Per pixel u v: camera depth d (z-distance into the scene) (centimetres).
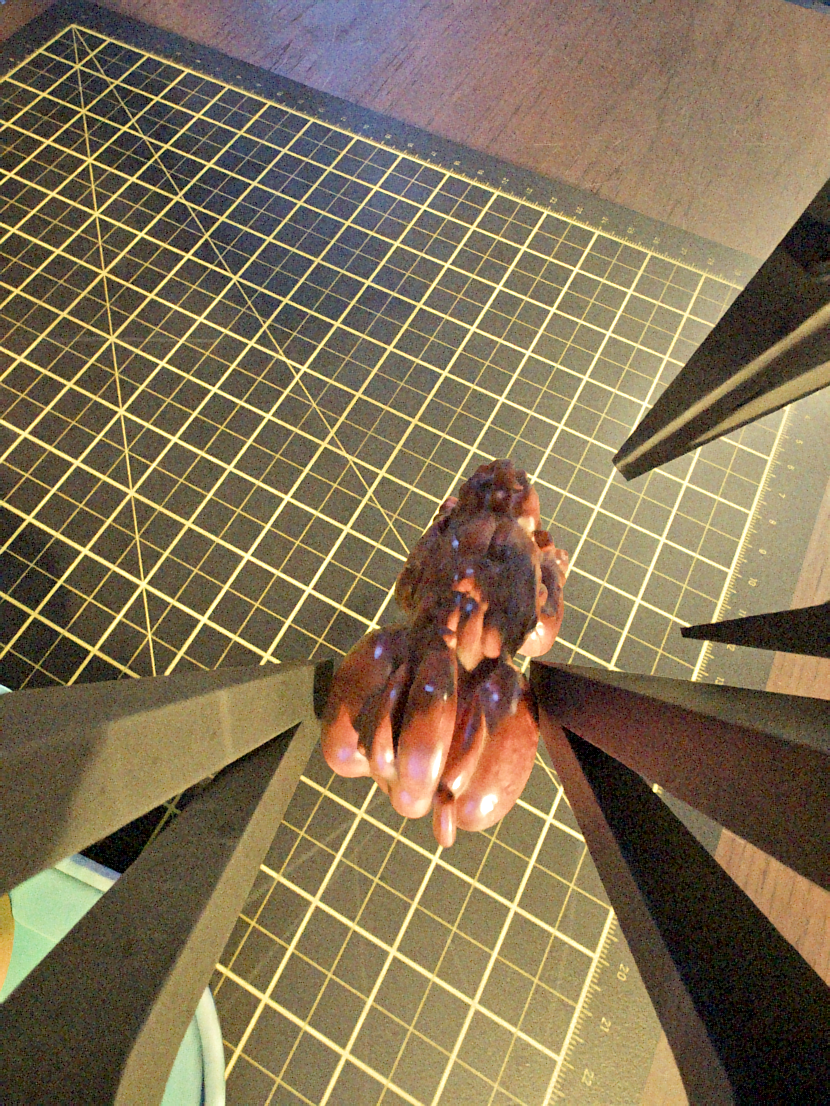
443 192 21.4
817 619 5.7
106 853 13.4
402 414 17.8
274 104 23.0
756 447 17.6
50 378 18.1
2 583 15.7
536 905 13.1
